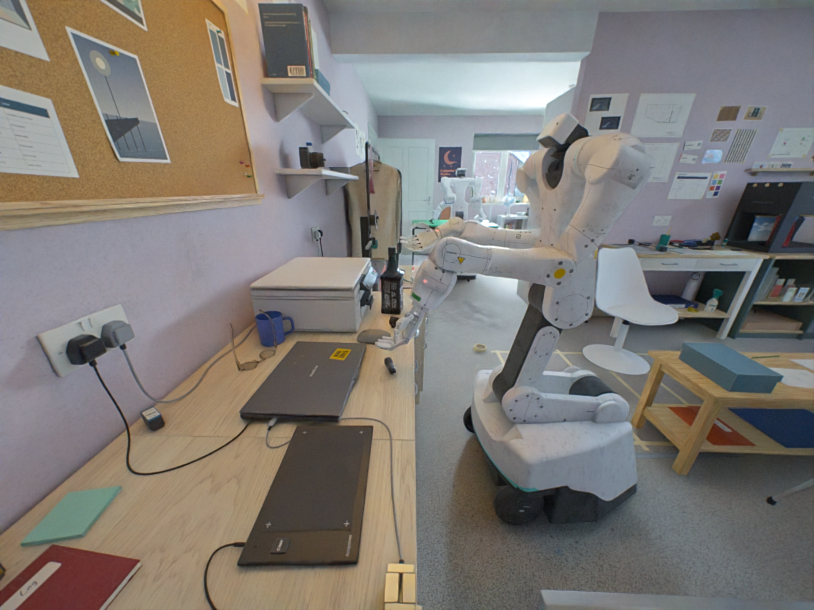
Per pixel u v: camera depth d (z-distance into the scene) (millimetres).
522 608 931
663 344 2501
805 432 1405
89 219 559
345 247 2783
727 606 344
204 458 568
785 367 1369
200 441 605
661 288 2938
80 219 544
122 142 625
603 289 2244
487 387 1384
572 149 802
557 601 345
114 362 626
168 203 704
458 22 2166
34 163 483
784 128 2408
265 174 1253
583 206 732
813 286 2503
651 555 1068
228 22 970
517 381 1121
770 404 1220
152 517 468
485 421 1226
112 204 575
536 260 766
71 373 548
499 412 1307
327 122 1899
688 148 2472
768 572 1028
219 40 933
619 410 1130
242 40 1080
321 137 2001
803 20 2160
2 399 458
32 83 481
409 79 3474
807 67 2260
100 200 552
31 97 479
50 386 517
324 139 2005
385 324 1124
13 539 441
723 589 983
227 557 417
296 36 1168
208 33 885
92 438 586
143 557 418
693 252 2377
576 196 863
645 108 2373
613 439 1084
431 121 5219
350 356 863
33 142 482
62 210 493
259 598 376
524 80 3502
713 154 2485
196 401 718
